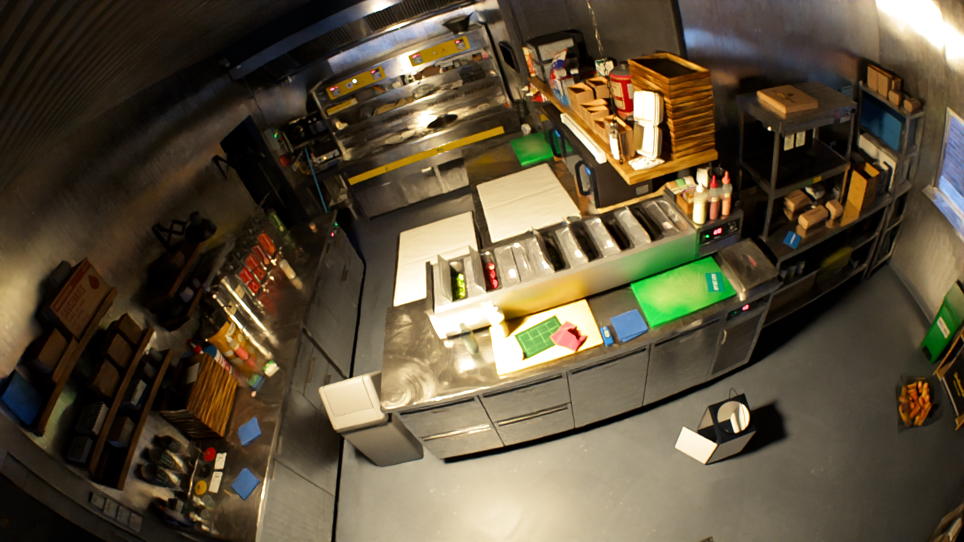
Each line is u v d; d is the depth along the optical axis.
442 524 2.160
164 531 1.633
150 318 2.257
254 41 3.725
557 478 2.144
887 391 1.154
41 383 1.215
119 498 1.457
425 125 4.951
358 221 5.580
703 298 1.683
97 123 2.022
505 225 2.748
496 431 2.195
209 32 2.063
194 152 3.141
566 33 2.898
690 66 1.491
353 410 2.247
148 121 2.580
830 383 1.564
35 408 1.057
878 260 1.706
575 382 1.903
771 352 2.021
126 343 1.735
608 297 1.978
